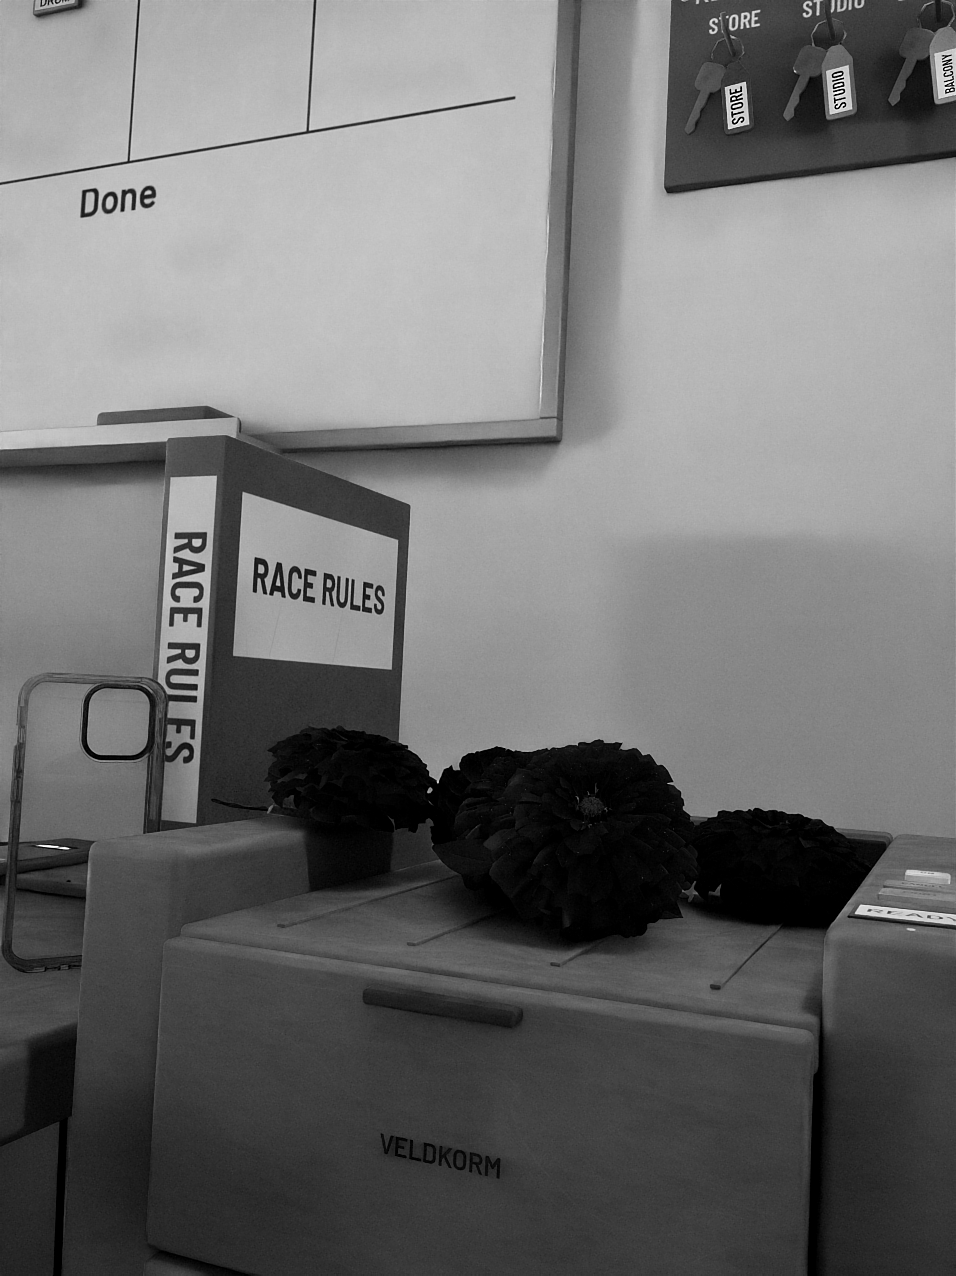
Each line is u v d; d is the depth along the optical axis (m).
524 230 0.977
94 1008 0.497
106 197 1.154
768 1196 0.375
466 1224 0.413
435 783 0.605
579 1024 0.402
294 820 0.615
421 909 0.542
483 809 0.549
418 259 1.014
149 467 1.129
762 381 0.905
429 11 1.027
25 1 1.215
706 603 0.910
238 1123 0.452
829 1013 0.383
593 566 0.948
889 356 0.870
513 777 0.513
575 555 0.955
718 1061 0.384
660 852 0.470
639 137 0.958
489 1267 0.409
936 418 0.854
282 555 0.766
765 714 0.887
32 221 1.190
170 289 1.116
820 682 0.873
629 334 0.950
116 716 1.124
